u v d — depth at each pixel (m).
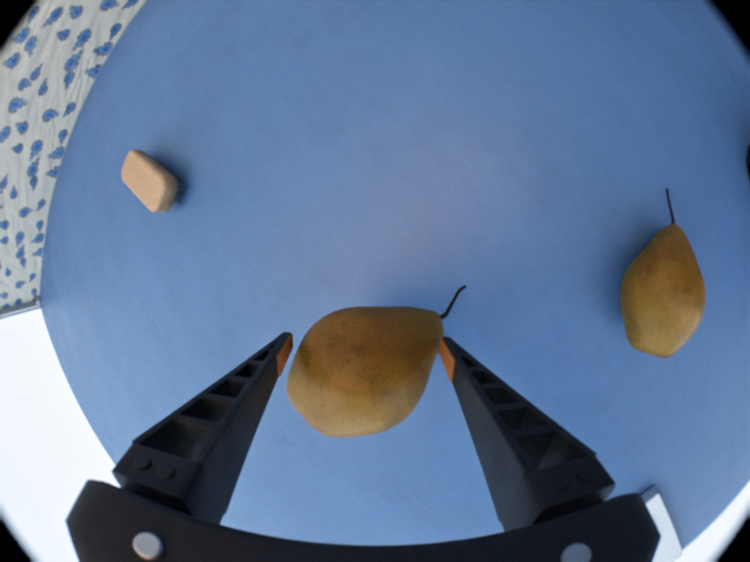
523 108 0.172
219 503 0.059
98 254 0.329
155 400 0.326
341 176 0.214
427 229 0.204
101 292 0.337
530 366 0.196
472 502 0.222
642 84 0.136
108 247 0.316
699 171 0.131
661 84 0.129
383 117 0.200
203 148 0.246
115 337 0.338
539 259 0.186
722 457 0.130
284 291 0.240
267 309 0.247
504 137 0.180
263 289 0.245
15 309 0.407
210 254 0.258
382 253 0.214
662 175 0.147
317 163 0.218
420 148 0.197
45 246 0.436
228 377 0.099
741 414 0.121
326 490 0.263
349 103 0.205
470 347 0.206
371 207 0.212
